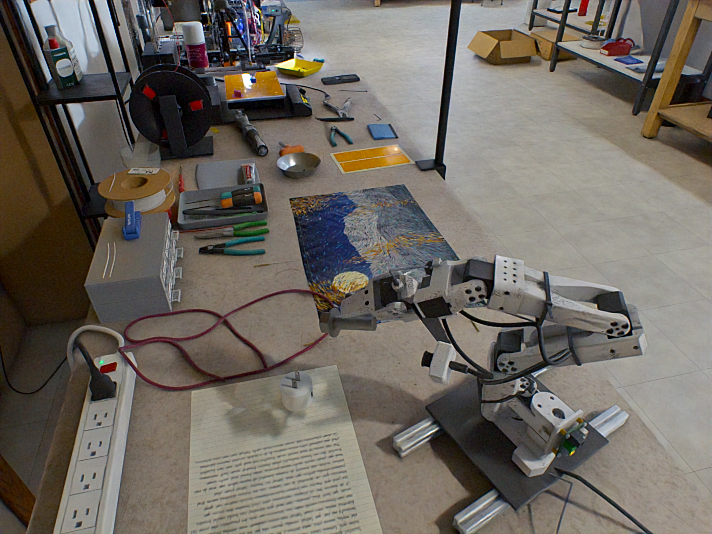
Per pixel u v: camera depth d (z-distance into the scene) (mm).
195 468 602
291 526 546
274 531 542
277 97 1541
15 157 1500
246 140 1394
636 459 606
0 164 1503
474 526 526
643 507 559
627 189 2670
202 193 1125
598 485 580
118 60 2483
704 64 3546
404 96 3906
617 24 4281
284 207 1097
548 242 2280
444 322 544
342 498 571
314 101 1645
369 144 1363
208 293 865
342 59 4778
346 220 1049
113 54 2396
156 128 1264
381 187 1164
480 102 3778
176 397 688
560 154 3028
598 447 590
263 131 1445
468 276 485
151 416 663
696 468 1389
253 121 1508
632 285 2028
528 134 3278
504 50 4444
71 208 1635
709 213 2465
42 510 564
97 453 583
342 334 781
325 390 694
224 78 1694
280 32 2180
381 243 980
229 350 757
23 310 1826
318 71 1916
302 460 609
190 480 590
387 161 1272
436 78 4267
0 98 1397
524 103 3749
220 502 568
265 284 883
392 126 1464
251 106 1540
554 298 475
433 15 6386
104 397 641
